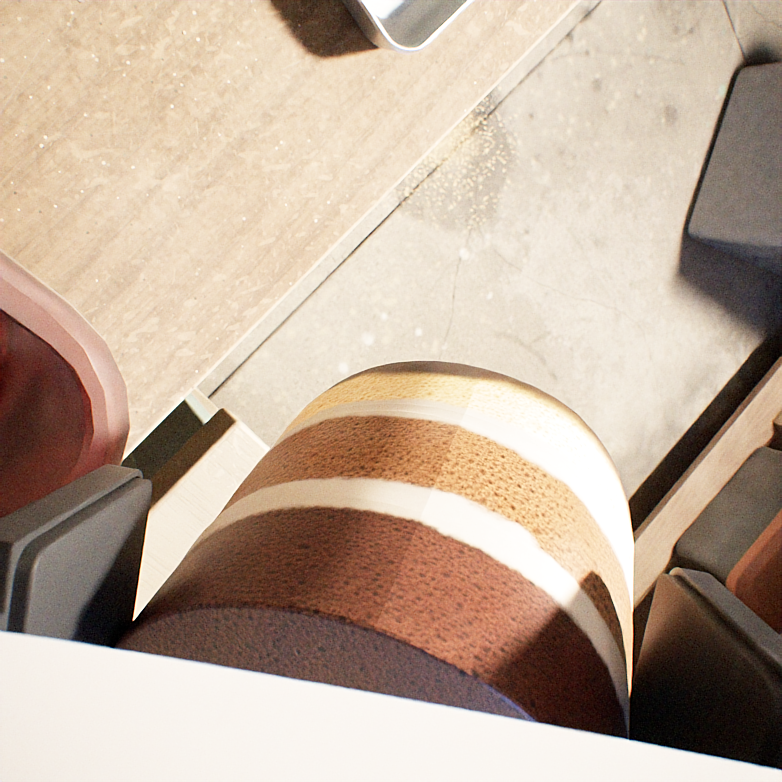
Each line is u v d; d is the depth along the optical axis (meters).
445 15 0.246
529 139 1.283
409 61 0.262
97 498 0.100
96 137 0.221
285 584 0.097
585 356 1.478
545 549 0.112
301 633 0.094
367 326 1.227
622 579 0.130
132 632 0.105
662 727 0.106
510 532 0.111
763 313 1.708
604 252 1.431
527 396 0.143
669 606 0.111
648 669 0.115
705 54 1.423
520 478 0.122
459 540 0.105
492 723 0.052
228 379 1.139
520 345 1.392
